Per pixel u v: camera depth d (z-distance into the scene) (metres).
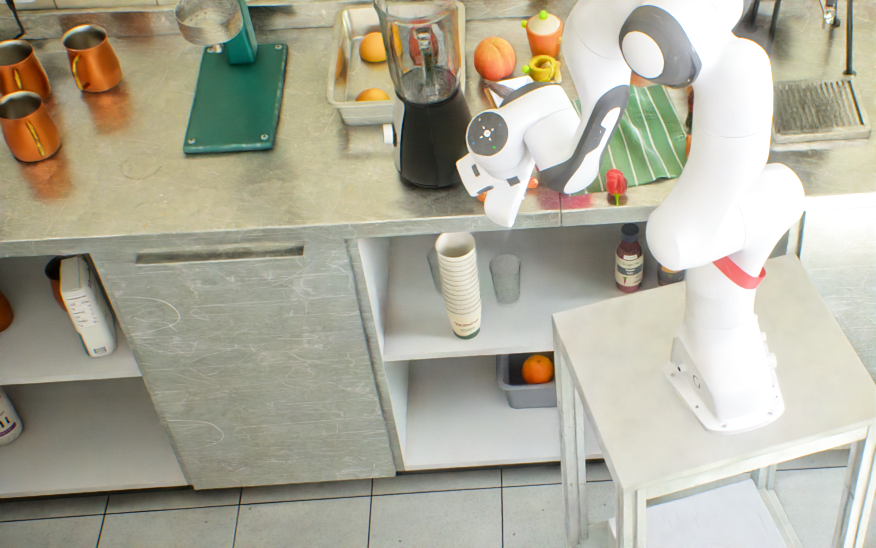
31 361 2.734
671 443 2.125
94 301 2.640
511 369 3.154
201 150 2.504
